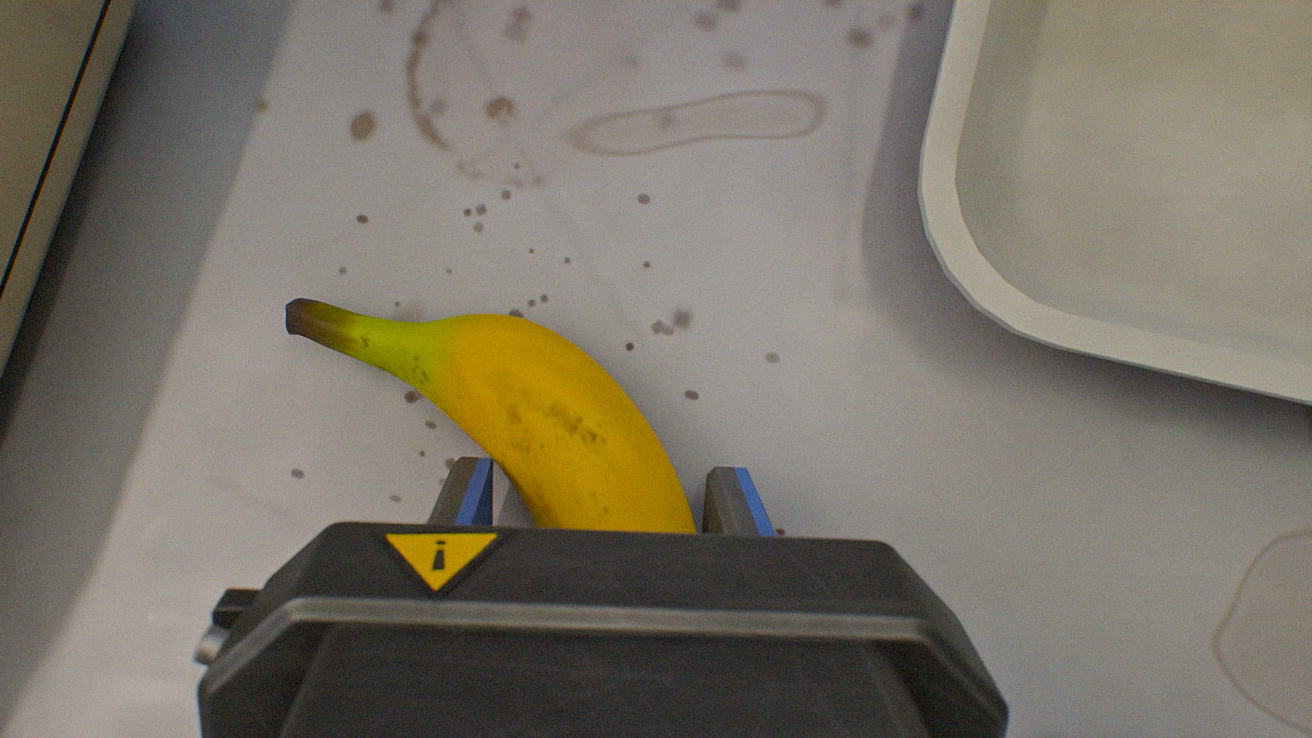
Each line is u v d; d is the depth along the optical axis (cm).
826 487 23.2
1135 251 22.8
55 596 24.5
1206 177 22.9
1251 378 19.3
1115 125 23.2
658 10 24.8
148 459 24.7
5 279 22.8
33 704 24.3
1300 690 21.9
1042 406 23.0
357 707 12.0
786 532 23.2
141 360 25.0
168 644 24.1
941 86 20.4
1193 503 22.5
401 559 14.7
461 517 18.6
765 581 14.7
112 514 24.6
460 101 25.0
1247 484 22.5
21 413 25.1
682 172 24.3
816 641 13.8
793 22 24.5
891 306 23.6
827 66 24.3
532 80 24.9
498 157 24.7
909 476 23.1
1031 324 19.7
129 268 25.2
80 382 25.0
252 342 24.8
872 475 23.2
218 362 24.8
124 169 25.5
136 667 24.1
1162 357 19.4
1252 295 22.5
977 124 22.0
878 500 23.1
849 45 24.3
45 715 24.2
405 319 24.5
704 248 24.1
